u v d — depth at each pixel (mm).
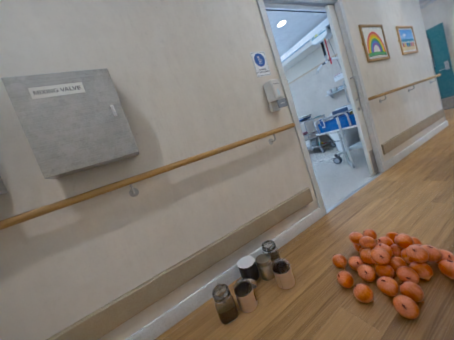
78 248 958
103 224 1011
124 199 1062
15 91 794
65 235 939
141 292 1050
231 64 1437
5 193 854
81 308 947
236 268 1320
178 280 1142
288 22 3413
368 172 2428
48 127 833
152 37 1191
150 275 1094
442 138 2754
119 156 946
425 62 3103
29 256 877
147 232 1103
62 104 860
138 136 1116
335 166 3178
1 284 831
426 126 2899
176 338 1025
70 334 906
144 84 1151
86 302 957
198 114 1292
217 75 1378
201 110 1304
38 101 824
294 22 3482
